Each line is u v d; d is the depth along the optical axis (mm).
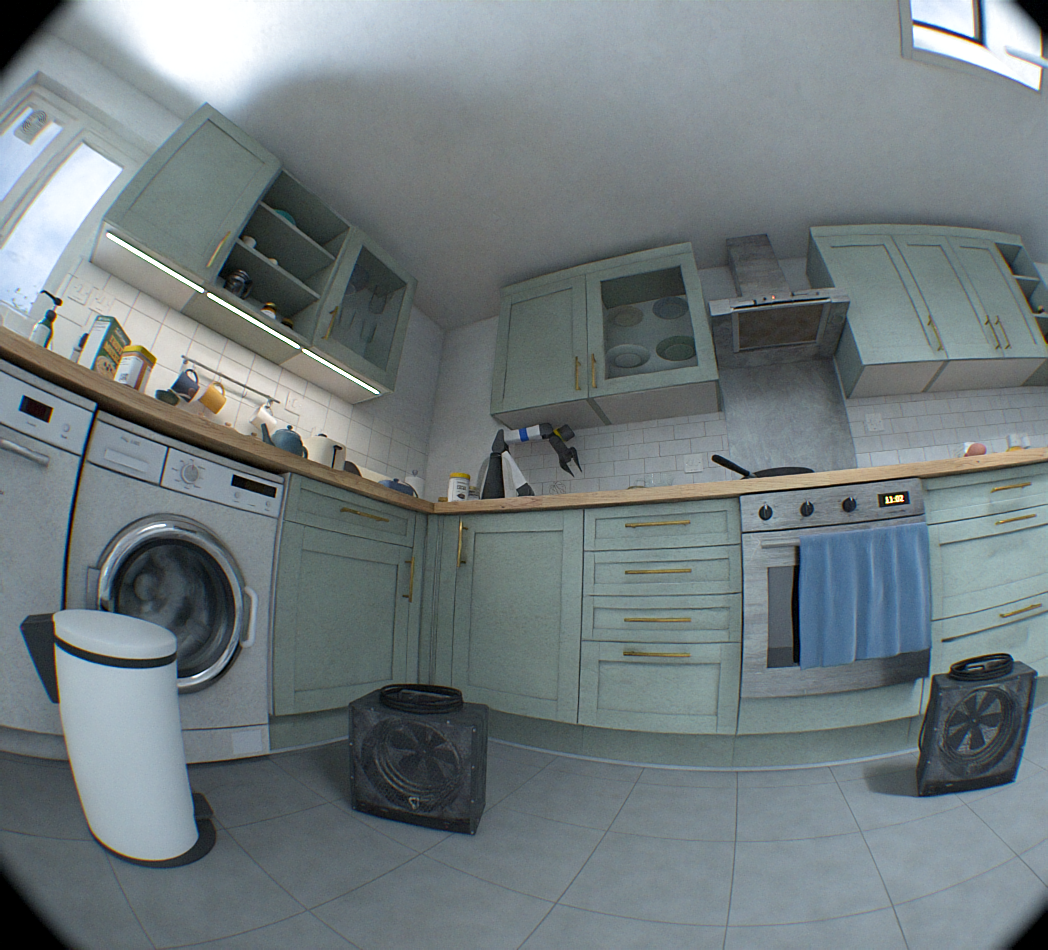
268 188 1166
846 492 965
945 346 1080
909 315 1188
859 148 1029
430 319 2625
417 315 2501
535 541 1411
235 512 908
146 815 272
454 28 831
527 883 509
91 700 282
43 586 371
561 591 1321
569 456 1933
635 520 1280
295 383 1655
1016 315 881
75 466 480
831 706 849
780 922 289
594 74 1030
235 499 909
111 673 325
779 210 1524
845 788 663
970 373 1100
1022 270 904
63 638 283
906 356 1168
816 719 857
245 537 929
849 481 969
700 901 407
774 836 561
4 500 300
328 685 1072
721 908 373
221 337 1296
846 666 836
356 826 627
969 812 294
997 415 1109
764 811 681
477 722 770
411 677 1404
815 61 728
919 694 719
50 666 260
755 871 456
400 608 1413
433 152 1396
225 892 269
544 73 1038
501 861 581
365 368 1694
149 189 696
